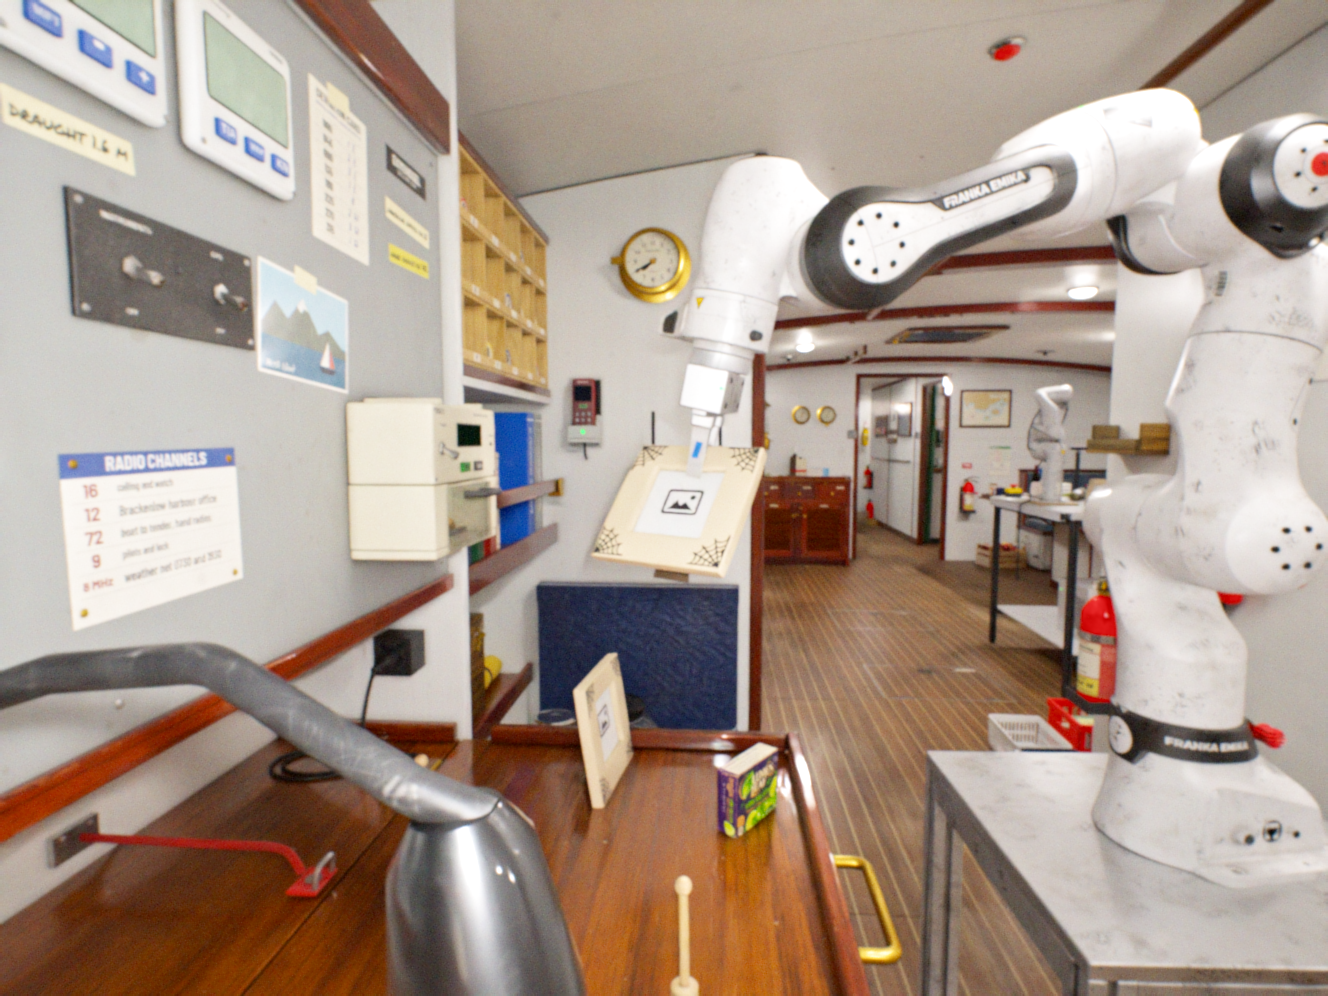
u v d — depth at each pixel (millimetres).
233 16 522
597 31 1087
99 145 427
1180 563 671
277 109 574
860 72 1328
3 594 372
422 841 176
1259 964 564
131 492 452
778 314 3921
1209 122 1606
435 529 716
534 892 181
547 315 1699
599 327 1692
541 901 183
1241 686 691
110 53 412
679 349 1683
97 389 427
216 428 529
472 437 822
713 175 1643
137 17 435
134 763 447
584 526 1737
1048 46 1307
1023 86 1458
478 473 844
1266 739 698
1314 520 601
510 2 988
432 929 169
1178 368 730
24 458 382
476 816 182
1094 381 6938
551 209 1676
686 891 508
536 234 1578
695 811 813
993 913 1814
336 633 684
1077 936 596
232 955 585
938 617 4854
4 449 372
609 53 1151
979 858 783
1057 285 3592
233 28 522
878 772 2584
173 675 204
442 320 963
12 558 376
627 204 1662
